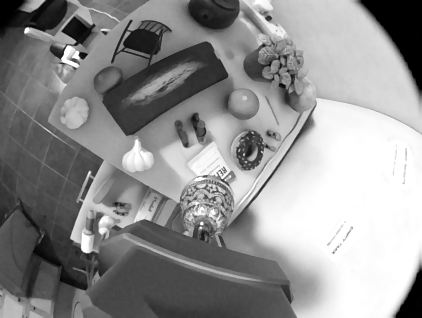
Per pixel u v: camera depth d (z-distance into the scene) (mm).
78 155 1062
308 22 169
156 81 216
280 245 350
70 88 195
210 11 163
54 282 1077
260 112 350
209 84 245
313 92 270
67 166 1055
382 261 95
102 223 502
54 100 790
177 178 352
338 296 152
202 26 218
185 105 290
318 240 273
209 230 185
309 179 369
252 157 367
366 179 213
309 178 370
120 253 65
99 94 225
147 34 165
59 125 216
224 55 263
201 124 291
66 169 1060
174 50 232
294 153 450
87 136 249
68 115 182
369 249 145
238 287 53
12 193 845
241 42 255
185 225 196
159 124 290
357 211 213
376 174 186
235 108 272
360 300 94
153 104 232
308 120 447
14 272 448
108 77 186
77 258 1444
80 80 197
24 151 807
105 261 67
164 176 339
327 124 372
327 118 377
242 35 246
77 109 195
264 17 201
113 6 565
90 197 479
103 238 459
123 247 65
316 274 231
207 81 241
